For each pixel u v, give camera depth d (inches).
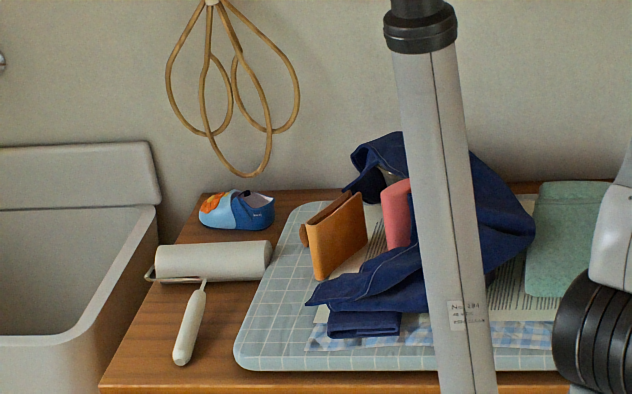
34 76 91.25
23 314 99.11
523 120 85.61
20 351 81.81
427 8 45.39
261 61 87.32
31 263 97.14
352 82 86.74
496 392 52.93
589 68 83.08
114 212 93.96
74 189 93.84
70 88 91.13
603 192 79.09
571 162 86.33
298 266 80.84
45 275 97.31
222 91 88.93
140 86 89.98
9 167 94.05
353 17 84.60
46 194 94.51
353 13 84.47
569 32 82.24
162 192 93.61
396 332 73.58
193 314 78.21
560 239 75.55
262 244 81.71
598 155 85.72
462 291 50.12
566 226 76.54
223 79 86.57
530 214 81.56
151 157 91.84
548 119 85.24
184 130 90.91
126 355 78.25
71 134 92.85
